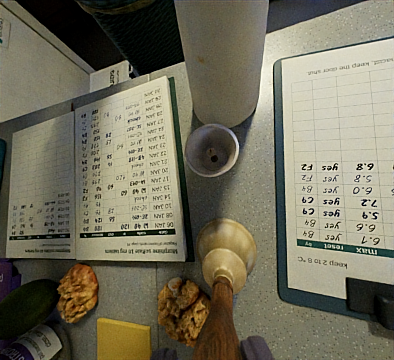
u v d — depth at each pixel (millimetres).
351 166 147
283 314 155
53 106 302
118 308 212
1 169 325
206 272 129
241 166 182
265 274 163
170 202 188
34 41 716
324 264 146
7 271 264
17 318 187
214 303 88
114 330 203
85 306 208
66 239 238
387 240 134
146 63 437
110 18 317
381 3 157
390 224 135
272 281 161
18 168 294
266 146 176
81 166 240
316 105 162
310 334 147
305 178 158
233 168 185
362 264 138
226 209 182
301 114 165
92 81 895
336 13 169
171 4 350
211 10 76
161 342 189
